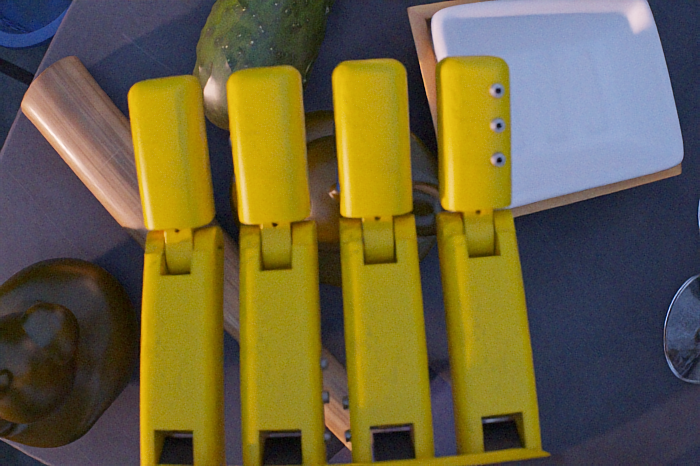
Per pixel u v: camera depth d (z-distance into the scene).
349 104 0.112
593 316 0.306
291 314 0.114
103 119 0.247
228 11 0.228
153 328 0.114
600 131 0.281
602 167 0.258
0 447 0.966
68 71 0.245
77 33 0.269
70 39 0.268
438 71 0.114
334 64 0.286
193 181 0.117
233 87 0.112
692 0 0.316
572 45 0.280
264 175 0.116
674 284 0.314
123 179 0.246
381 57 0.289
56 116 0.242
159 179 0.116
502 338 0.111
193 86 0.114
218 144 0.279
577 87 0.280
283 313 0.114
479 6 0.245
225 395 0.281
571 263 0.304
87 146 0.244
